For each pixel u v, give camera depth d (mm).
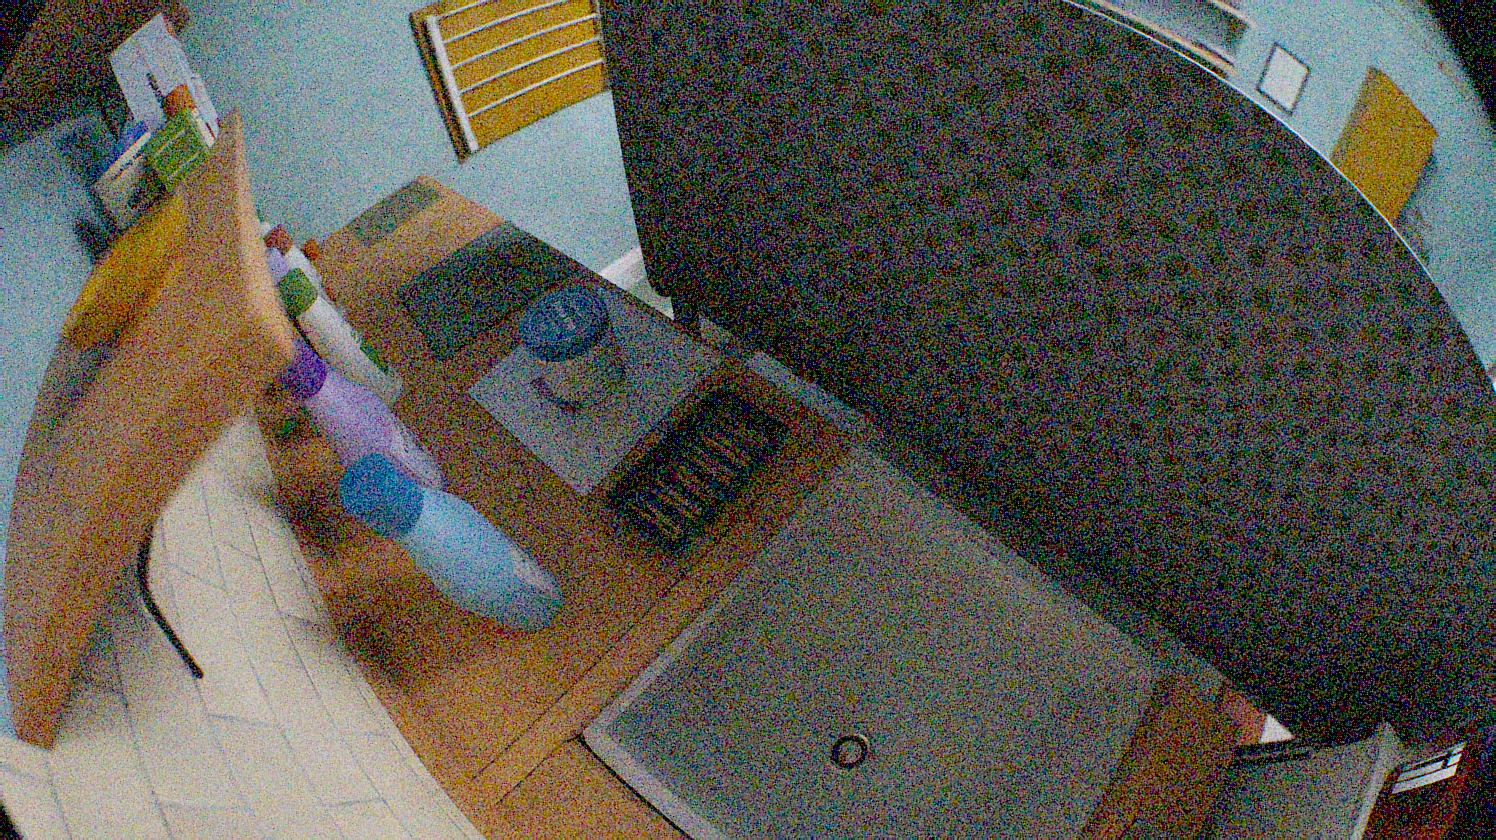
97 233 233
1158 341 374
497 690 456
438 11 772
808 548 796
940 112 371
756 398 645
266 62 535
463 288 783
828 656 706
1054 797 451
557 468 597
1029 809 476
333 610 445
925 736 630
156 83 193
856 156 478
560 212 1560
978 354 562
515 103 1139
